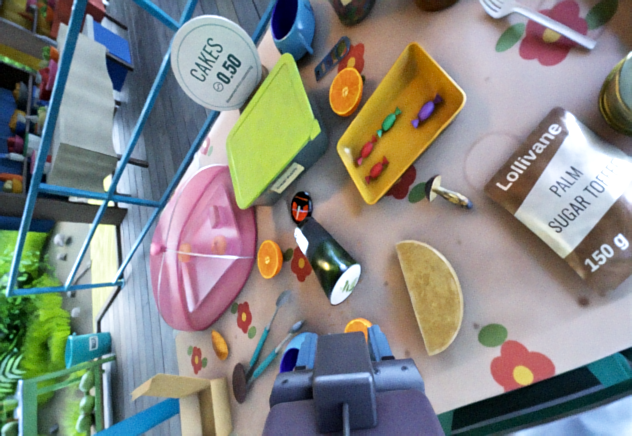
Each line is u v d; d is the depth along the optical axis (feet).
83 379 9.784
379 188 1.396
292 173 1.650
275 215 1.925
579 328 0.918
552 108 0.973
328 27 1.733
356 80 1.440
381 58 1.470
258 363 1.908
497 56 1.128
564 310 0.944
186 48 1.651
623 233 0.825
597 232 0.853
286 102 1.524
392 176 1.356
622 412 1.139
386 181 1.374
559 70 1.004
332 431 0.375
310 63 1.813
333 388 0.366
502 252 1.062
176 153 8.793
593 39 0.953
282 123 1.533
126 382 9.770
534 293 0.995
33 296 18.722
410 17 1.384
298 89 1.461
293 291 1.751
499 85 1.115
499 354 1.045
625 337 0.851
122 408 9.785
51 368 17.579
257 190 1.625
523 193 0.979
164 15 4.863
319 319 1.598
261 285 1.960
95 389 9.802
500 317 1.051
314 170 1.717
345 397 0.366
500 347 1.045
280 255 1.758
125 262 9.814
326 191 1.639
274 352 1.725
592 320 0.900
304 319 1.673
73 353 9.994
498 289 1.061
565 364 0.932
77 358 10.130
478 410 2.427
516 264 1.033
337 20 1.689
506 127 1.088
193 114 8.241
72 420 16.308
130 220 10.925
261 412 1.846
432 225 1.231
